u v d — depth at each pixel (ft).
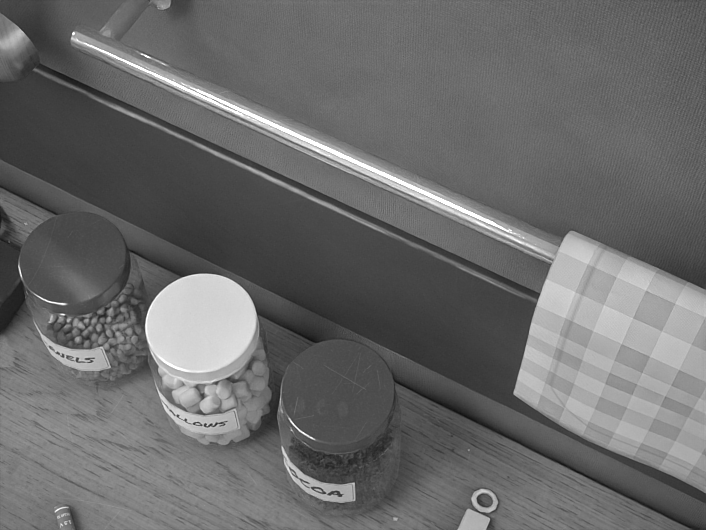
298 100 2.465
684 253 2.227
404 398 3.211
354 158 2.147
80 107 2.934
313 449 2.752
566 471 3.110
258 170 2.761
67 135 3.086
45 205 3.537
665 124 1.989
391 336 3.059
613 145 2.093
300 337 3.300
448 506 3.071
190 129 2.774
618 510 3.060
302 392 2.762
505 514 3.059
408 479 3.106
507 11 1.967
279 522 3.057
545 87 2.064
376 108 2.353
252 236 3.011
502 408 3.087
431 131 2.322
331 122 2.467
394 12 2.107
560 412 2.344
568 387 2.261
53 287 2.898
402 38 2.151
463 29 2.053
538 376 2.294
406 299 2.869
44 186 3.434
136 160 3.004
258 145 2.680
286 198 2.779
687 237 2.187
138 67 2.256
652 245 2.256
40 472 3.128
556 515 3.056
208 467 3.128
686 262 2.245
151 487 3.105
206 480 3.112
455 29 2.063
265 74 2.451
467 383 3.051
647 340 2.029
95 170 3.164
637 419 2.235
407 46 2.161
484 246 2.543
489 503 3.073
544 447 3.141
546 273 2.506
